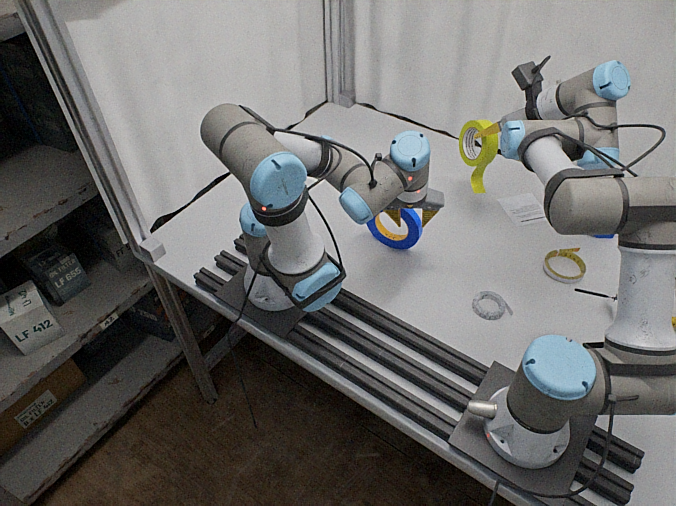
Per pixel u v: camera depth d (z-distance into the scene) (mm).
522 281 1080
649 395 668
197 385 1760
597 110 819
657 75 1060
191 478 1548
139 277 1440
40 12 772
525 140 804
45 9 785
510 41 1191
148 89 1049
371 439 1615
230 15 1145
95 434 1517
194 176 1272
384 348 944
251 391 1739
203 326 1770
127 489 1531
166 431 1651
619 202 637
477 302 1029
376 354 938
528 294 1056
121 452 1608
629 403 672
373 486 1518
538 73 906
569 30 1109
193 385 1760
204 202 1280
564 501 755
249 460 1580
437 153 1393
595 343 748
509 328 1001
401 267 1116
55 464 1457
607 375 673
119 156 997
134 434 1647
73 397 1599
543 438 741
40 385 1488
